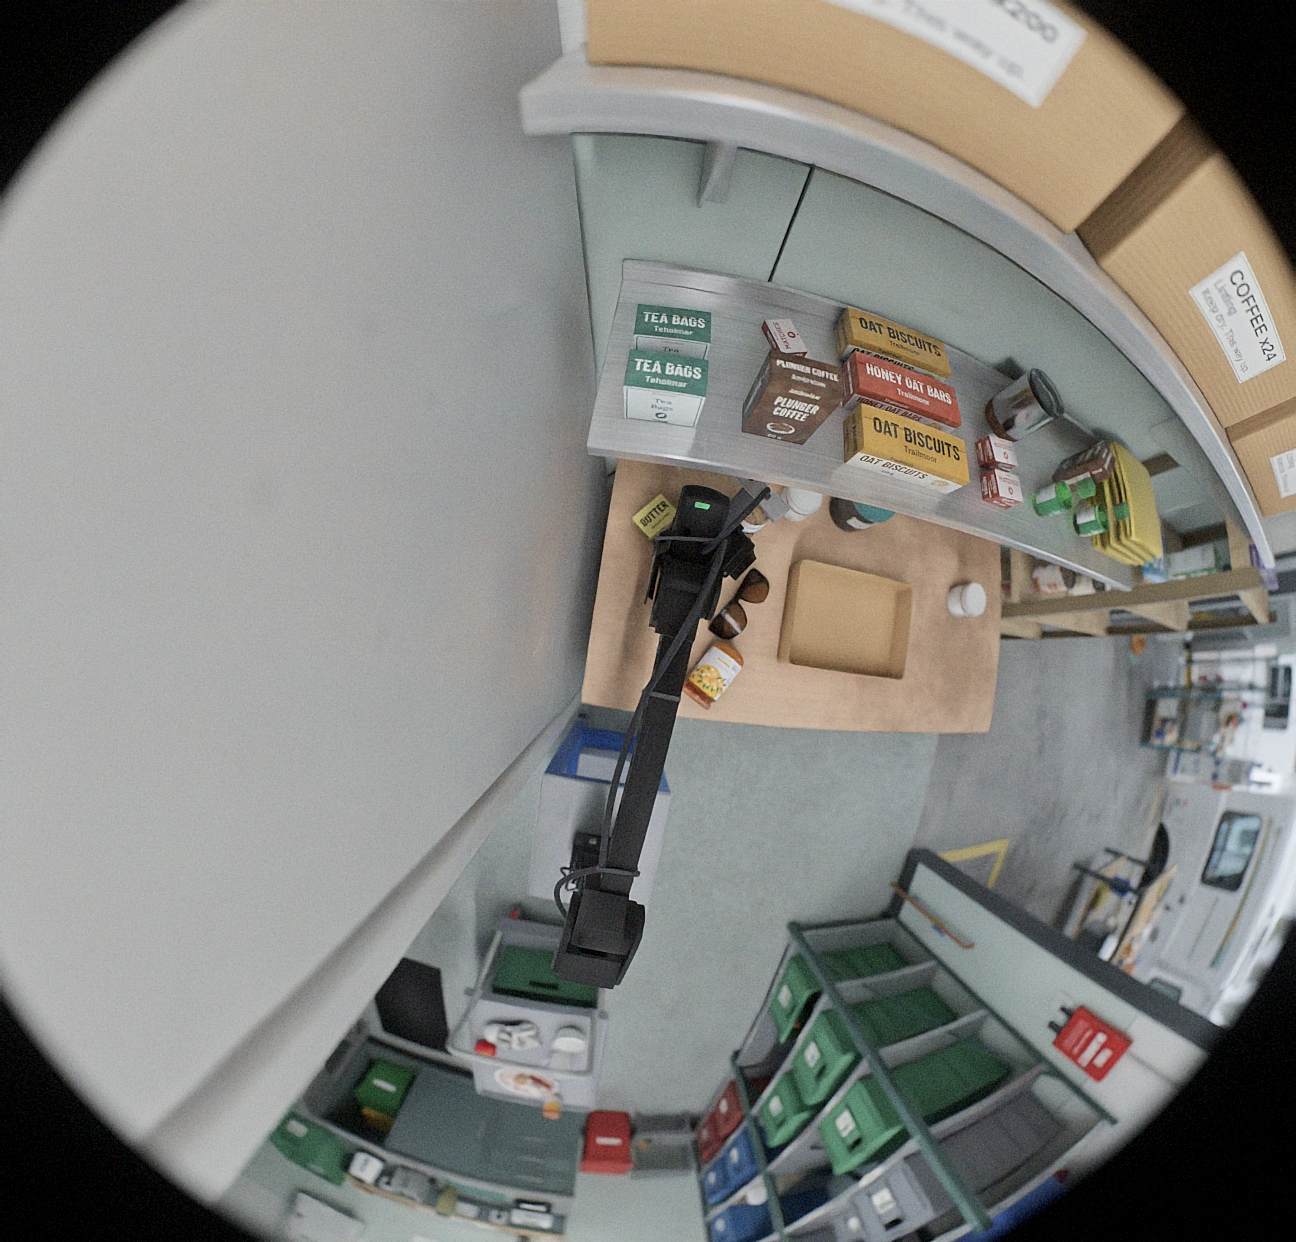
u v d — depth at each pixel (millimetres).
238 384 66
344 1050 1134
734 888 1556
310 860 107
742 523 670
